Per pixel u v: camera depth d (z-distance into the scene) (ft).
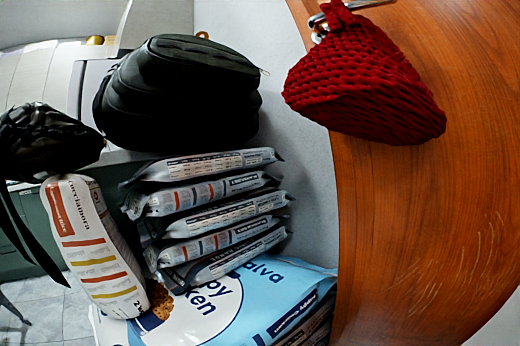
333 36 0.549
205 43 1.073
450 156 0.558
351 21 0.456
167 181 0.995
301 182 1.692
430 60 0.489
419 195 0.682
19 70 1.972
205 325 0.677
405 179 0.719
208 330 0.647
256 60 1.705
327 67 0.562
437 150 0.595
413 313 0.669
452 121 0.518
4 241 1.651
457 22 0.287
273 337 0.671
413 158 0.678
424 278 0.659
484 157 0.443
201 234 1.187
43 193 0.508
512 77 0.223
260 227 1.402
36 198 2.601
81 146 0.826
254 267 1.242
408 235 0.733
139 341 0.477
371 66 0.457
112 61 1.507
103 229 0.705
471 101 0.428
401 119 0.499
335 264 1.578
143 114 0.930
